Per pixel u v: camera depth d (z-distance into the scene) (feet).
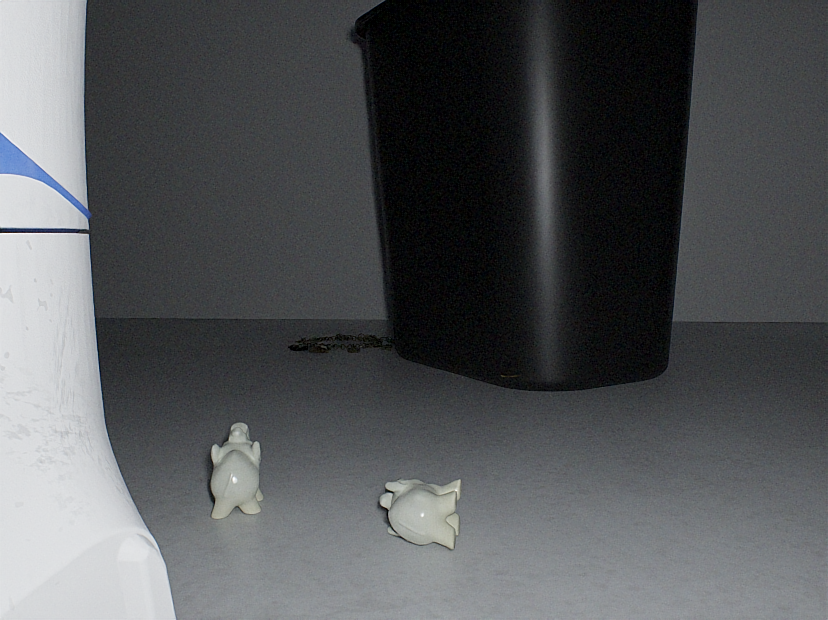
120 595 0.441
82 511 0.433
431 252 2.507
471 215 2.267
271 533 1.175
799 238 3.694
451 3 2.224
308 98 4.229
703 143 3.760
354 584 0.995
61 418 0.455
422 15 2.378
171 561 1.073
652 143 2.190
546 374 2.165
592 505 1.269
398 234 2.702
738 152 3.725
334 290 4.301
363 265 4.246
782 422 1.782
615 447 1.613
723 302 3.810
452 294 2.419
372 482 1.417
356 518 1.234
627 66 2.112
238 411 2.030
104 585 0.429
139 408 2.085
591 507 1.259
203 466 1.534
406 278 2.687
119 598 0.440
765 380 2.294
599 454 1.565
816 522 1.158
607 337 2.196
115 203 4.586
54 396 0.451
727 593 0.939
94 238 4.645
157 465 1.544
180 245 4.506
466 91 2.211
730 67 3.694
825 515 1.185
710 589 0.951
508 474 1.448
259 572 1.035
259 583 1.001
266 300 4.407
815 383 2.227
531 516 1.226
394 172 2.673
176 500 1.331
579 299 2.135
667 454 1.551
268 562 1.067
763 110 3.677
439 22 2.295
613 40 2.078
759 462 1.476
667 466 1.470
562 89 2.034
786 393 2.101
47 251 0.448
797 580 0.965
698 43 3.719
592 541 1.118
